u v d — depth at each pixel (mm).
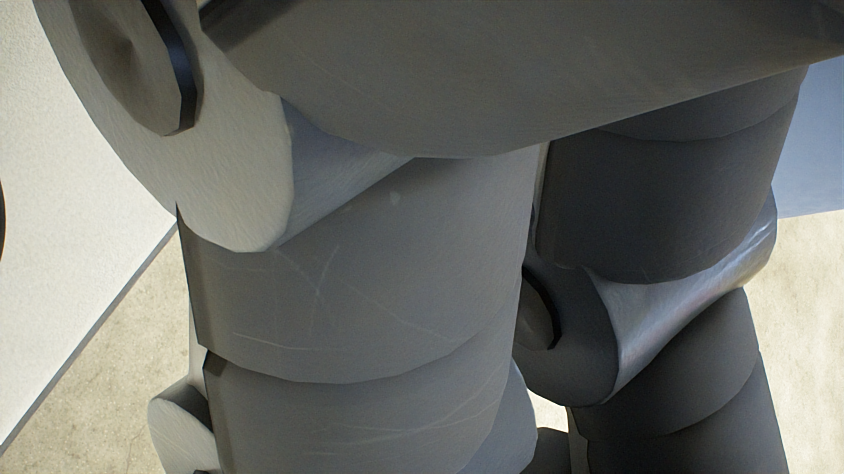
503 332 61
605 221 72
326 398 57
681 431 84
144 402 1310
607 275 75
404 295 52
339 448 60
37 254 297
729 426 85
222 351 56
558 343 81
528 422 73
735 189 71
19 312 293
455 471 67
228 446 62
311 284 50
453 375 59
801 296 2227
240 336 54
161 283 1333
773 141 70
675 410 83
